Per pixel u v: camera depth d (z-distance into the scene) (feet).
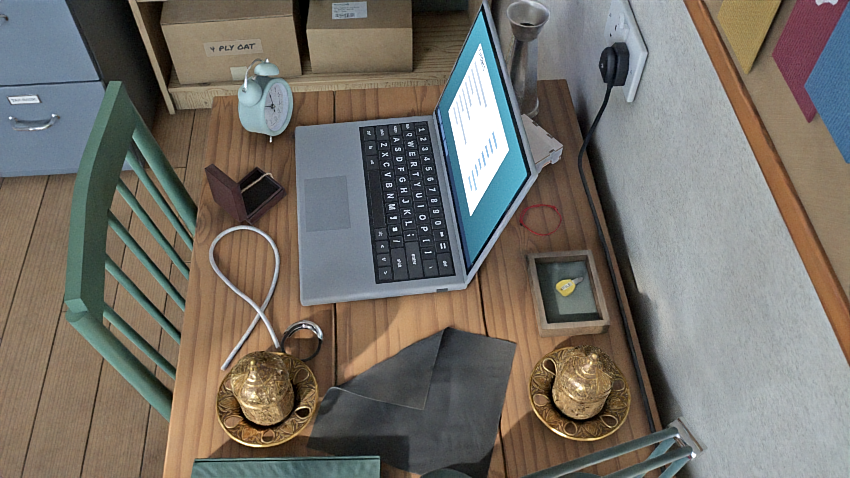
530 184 2.807
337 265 3.369
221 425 2.910
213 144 3.884
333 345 3.189
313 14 7.045
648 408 2.993
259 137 3.914
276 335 3.216
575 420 2.976
